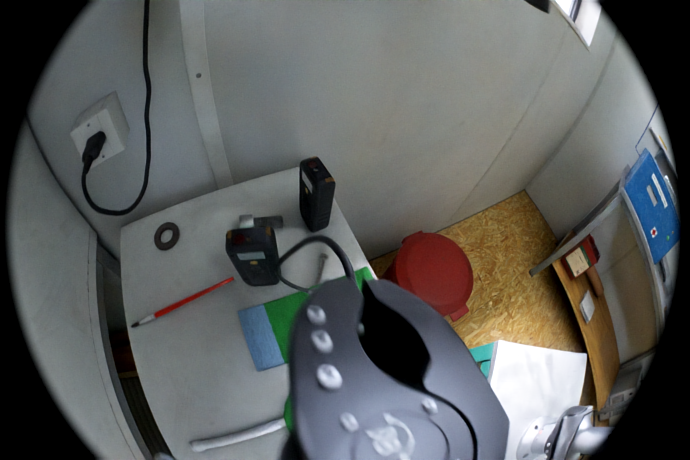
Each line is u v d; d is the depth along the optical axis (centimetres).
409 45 36.1
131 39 15.5
